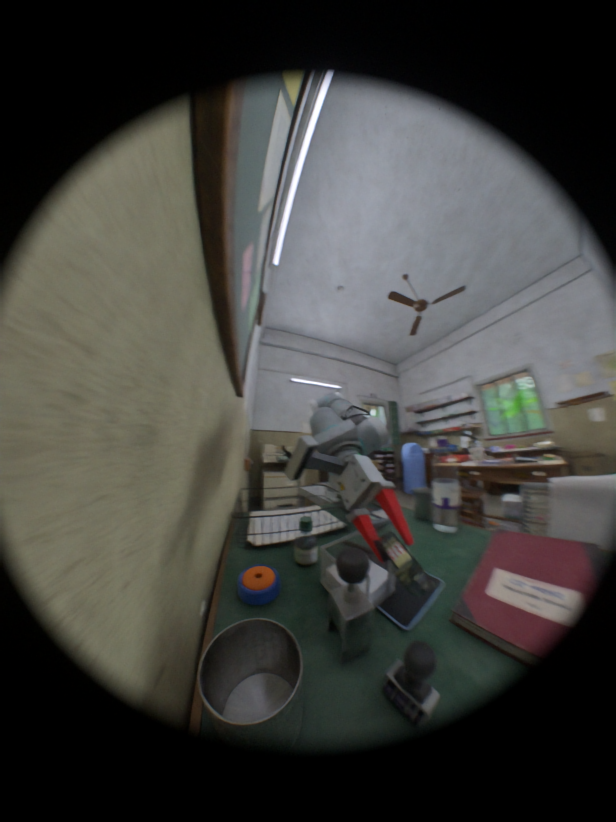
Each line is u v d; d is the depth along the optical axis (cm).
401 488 299.6
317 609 15.5
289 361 321.6
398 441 369.0
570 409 83.6
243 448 114.3
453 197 65.2
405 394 420.1
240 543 32.8
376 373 416.8
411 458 265.5
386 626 11.2
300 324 304.1
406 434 406.9
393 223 112.4
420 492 46.6
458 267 140.3
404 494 257.3
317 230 132.1
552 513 13.4
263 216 25.4
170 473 12.0
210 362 22.5
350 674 6.1
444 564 19.6
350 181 77.9
